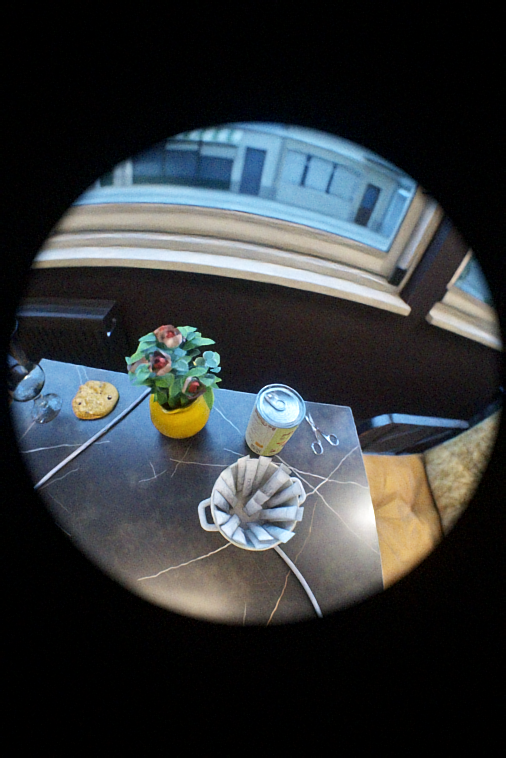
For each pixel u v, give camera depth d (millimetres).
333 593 239
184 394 255
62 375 389
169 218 575
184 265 562
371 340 834
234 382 1004
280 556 271
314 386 1048
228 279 636
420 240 577
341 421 457
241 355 878
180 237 597
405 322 765
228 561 256
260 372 958
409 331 798
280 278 605
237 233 627
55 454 289
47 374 381
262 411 307
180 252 596
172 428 305
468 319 810
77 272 564
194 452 355
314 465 379
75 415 344
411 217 560
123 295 648
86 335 605
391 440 1345
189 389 240
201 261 572
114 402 374
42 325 547
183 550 254
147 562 232
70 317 539
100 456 311
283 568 260
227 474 260
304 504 329
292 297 690
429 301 688
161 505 288
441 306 768
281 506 291
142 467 318
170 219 577
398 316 745
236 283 648
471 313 787
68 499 253
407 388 1100
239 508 303
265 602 224
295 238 642
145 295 656
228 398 442
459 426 675
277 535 230
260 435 326
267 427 302
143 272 598
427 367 971
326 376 994
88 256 509
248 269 587
